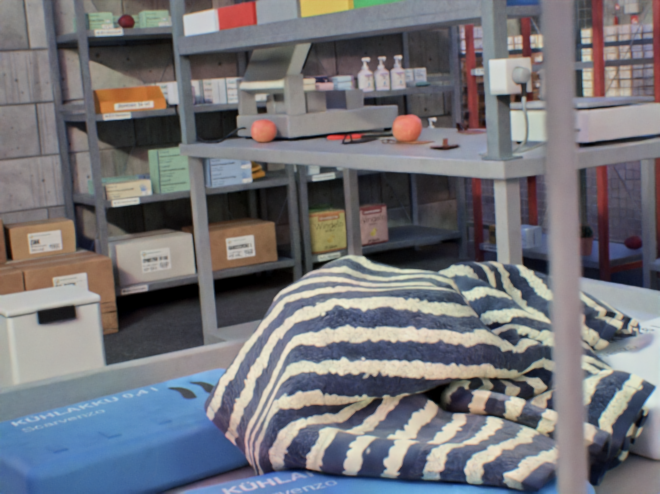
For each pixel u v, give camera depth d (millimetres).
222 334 3854
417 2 2517
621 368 612
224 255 5398
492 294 637
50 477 524
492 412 518
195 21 3621
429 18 2486
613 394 526
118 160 5575
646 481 536
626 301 877
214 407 572
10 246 4962
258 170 5611
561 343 83
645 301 859
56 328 3388
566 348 83
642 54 22974
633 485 532
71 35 5065
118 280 5144
